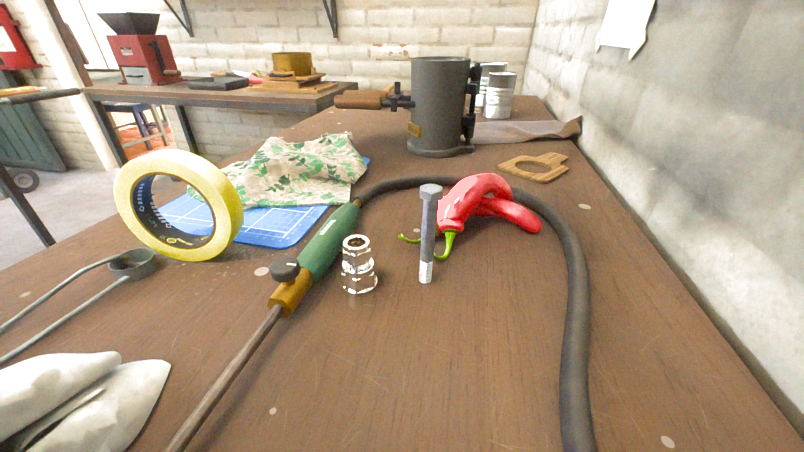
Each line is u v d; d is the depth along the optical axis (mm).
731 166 283
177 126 2419
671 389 212
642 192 420
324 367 226
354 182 479
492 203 379
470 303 279
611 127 553
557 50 1029
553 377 220
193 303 280
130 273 298
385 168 552
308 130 762
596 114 628
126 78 1816
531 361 230
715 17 335
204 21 1960
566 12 956
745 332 250
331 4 1734
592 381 217
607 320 263
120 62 1768
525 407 202
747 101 280
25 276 311
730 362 229
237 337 249
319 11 1777
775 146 248
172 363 229
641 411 200
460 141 639
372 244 356
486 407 202
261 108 1523
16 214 2196
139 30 1699
